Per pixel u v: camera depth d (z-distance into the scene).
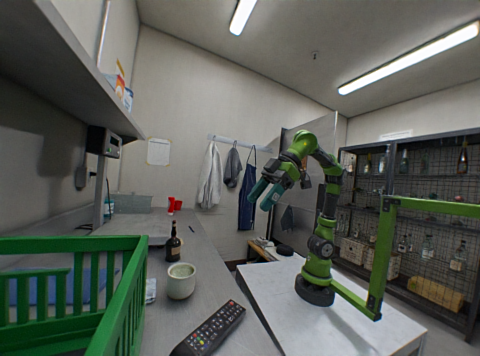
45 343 0.237
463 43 1.207
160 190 1.605
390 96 2.092
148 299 0.381
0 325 0.214
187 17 1.339
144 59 1.456
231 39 1.541
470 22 1.037
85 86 0.417
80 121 0.754
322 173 1.578
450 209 0.316
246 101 1.973
